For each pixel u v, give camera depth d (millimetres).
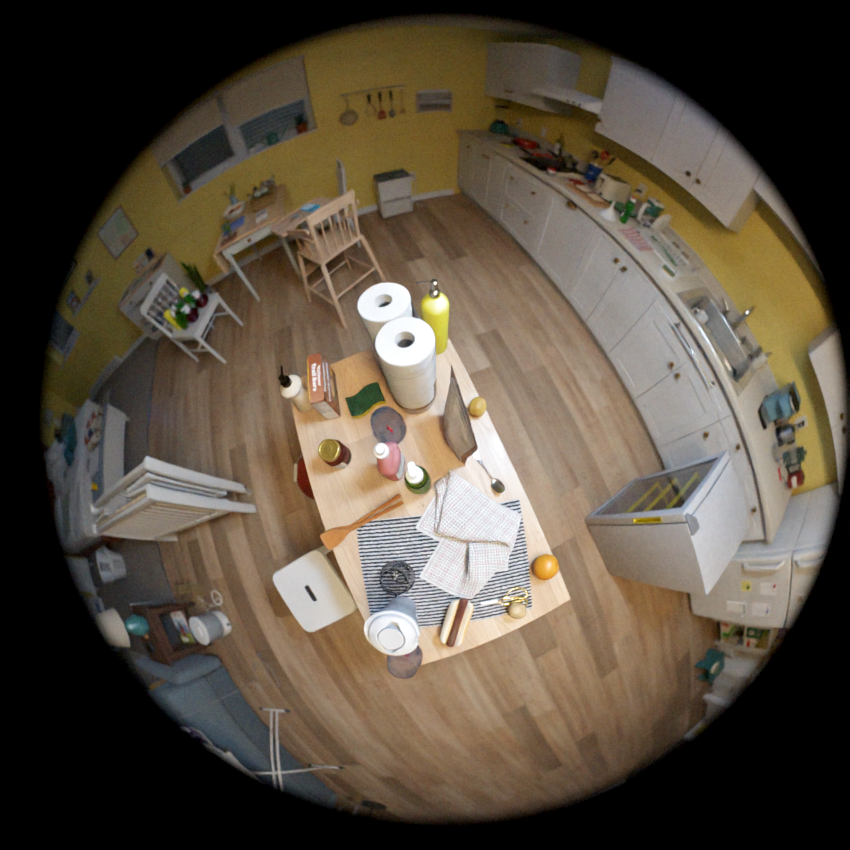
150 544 1296
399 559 666
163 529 1038
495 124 1655
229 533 1433
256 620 1243
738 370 994
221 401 1744
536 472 1624
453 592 636
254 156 1240
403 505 717
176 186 976
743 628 829
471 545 655
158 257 1385
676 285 1030
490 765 833
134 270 1251
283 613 1287
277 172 1544
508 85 1066
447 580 647
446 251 2233
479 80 1169
